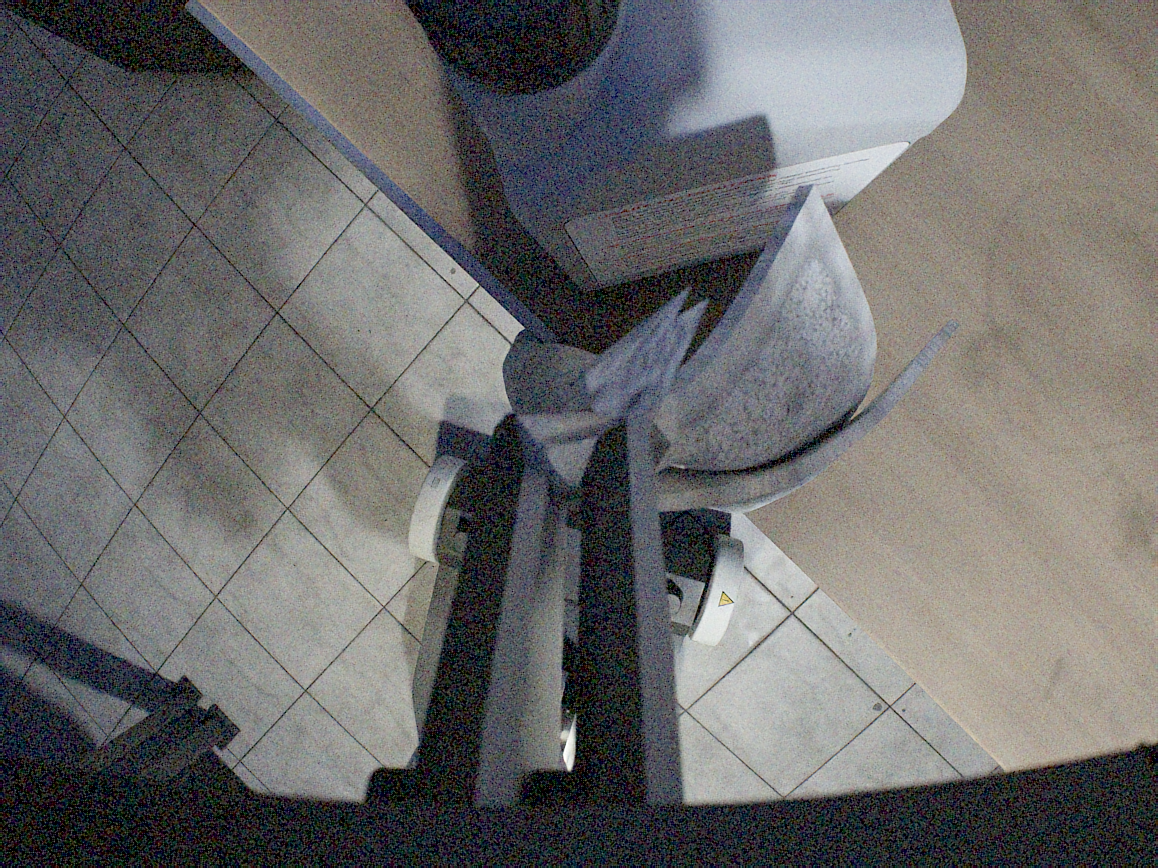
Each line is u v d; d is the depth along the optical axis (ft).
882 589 1.185
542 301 1.224
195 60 4.071
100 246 4.558
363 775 4.575
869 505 1.179
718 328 0.386
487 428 4.287
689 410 0.366
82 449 4.688
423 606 4.422
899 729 4.100
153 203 4.479
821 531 1.192
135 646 4.749
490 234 1.227
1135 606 1.125
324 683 4.556
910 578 1.178
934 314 1.143
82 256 4.585
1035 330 1.121
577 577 3.636
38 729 4.974
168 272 4.496
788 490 1.039
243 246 4.410
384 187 1.473
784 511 1.198
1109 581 1.130
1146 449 1.106
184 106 4.404
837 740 4.153
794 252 0.425
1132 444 1.109
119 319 4.578
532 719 0.195
